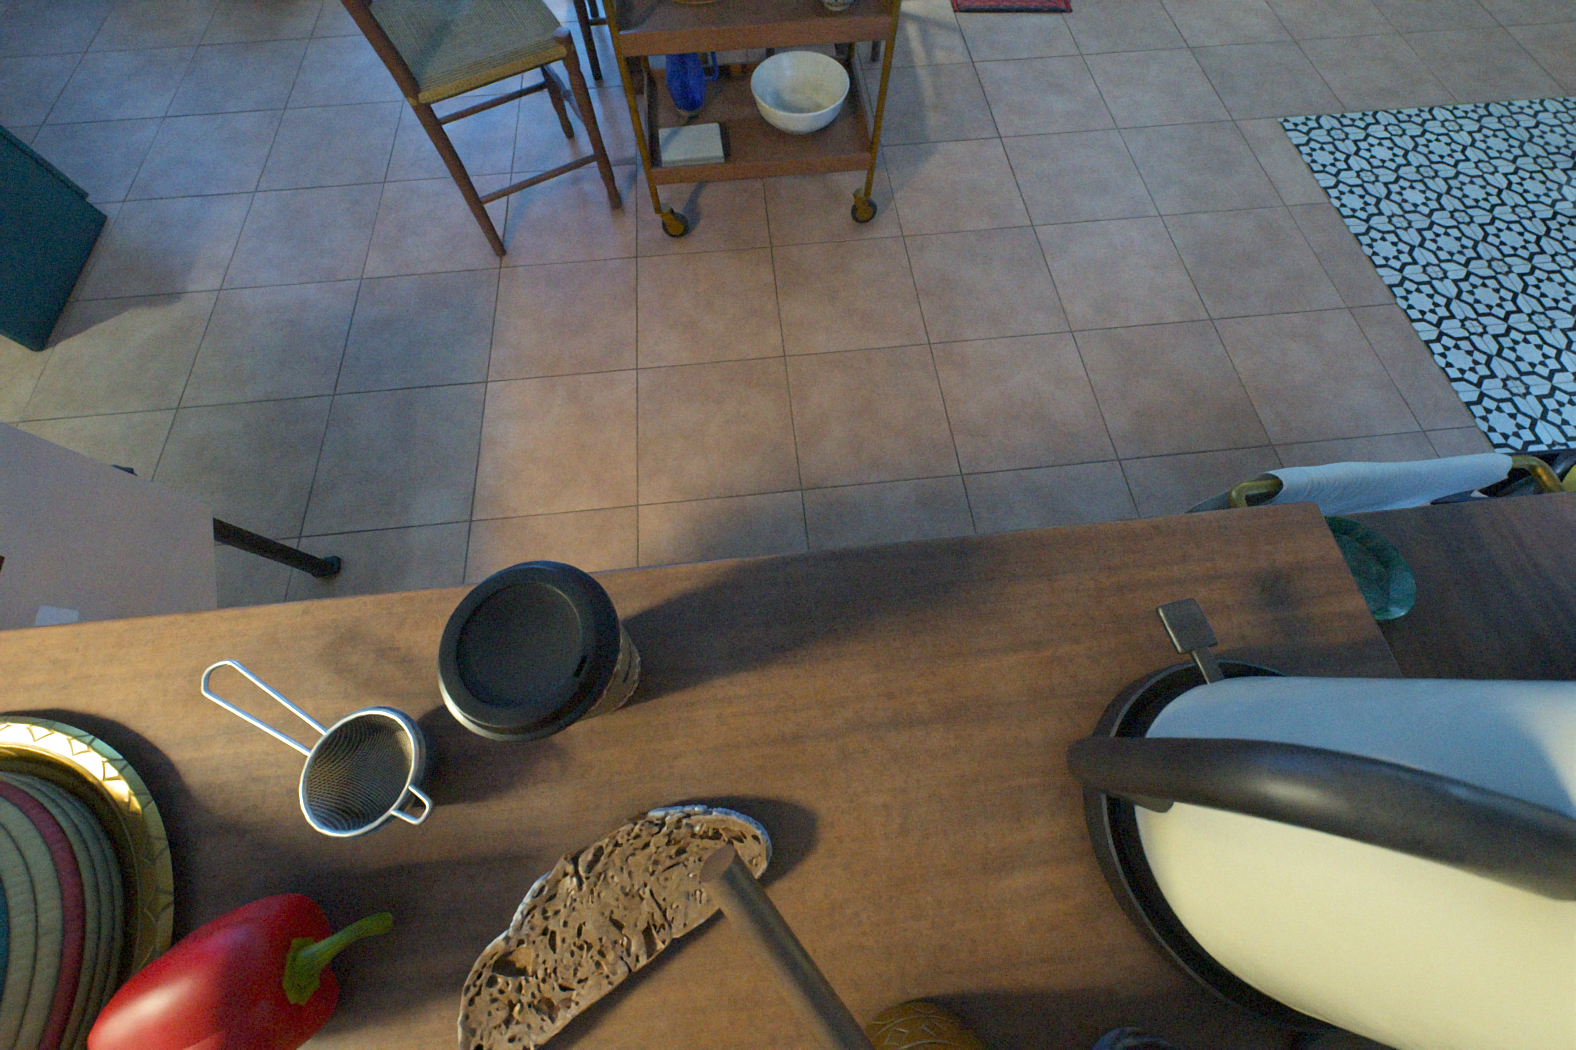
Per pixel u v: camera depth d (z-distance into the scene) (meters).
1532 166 1.764
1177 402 1.440
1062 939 0.303
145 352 1.509
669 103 1.583
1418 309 1.551
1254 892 0.230
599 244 1.651
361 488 1.355
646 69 1.583
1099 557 0.384
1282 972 0.231
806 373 1.477
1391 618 0.461
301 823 0.325
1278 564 0.382
